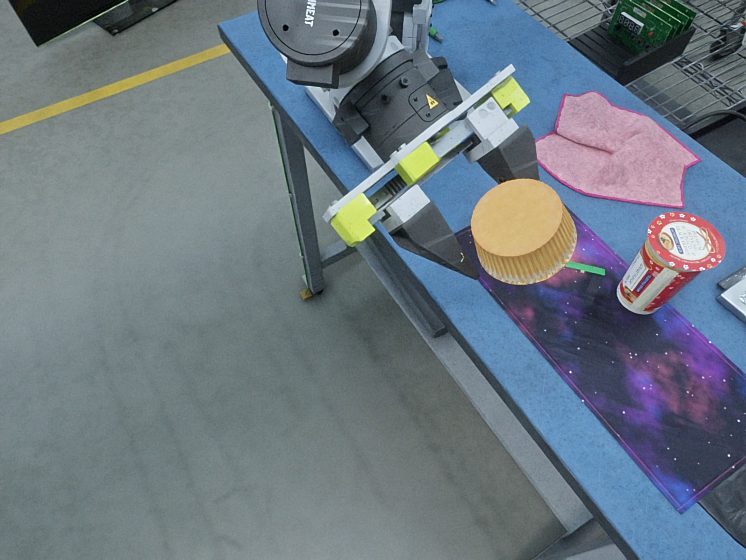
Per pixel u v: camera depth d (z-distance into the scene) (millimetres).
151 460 1387
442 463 1378
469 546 1281
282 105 810
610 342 606
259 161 1915
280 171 1890
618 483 531
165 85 2120
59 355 1538
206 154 1933
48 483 1362
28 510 1331
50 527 1311
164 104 2065
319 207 1807
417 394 1471
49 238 1747
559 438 553
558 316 623
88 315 1603
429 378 1494
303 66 281
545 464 1133
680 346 603
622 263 659
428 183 729
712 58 2174
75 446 1408
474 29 898
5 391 1486
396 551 1276
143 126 2005
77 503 1338
